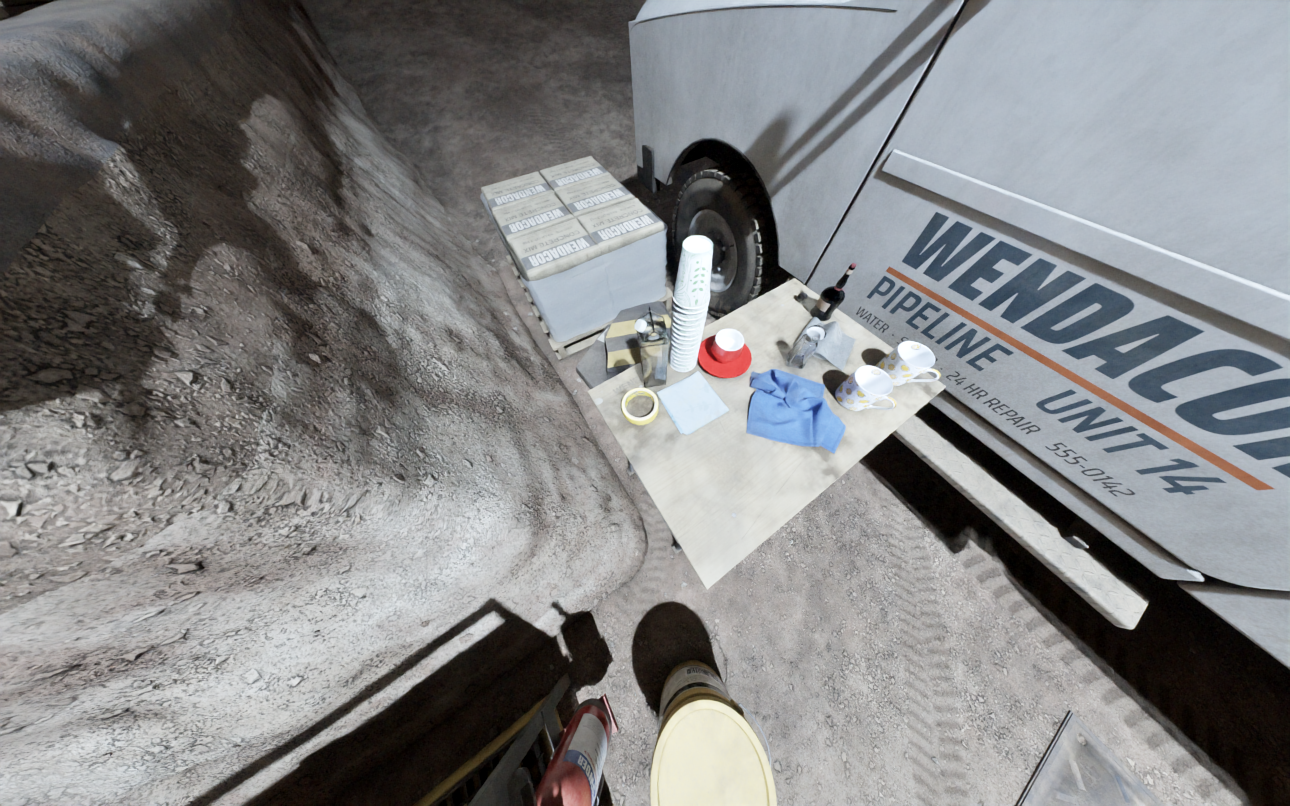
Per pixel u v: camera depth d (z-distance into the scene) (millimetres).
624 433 652
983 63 570
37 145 395
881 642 1050
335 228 990
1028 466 835
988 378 807
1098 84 486
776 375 695
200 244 534
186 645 513
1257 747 894
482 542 790
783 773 901
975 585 1125
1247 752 889
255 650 601
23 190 358
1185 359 540
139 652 471
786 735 941
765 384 676
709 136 1215
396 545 662
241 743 670
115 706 520
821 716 961
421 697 895
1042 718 941
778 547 1216
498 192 1663
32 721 453
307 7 3144
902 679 1000
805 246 1088
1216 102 422
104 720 533
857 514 1270
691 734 703
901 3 623
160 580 408
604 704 836
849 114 788
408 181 2109
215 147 740
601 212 1512
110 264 403
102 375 340
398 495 617
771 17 831
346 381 639
